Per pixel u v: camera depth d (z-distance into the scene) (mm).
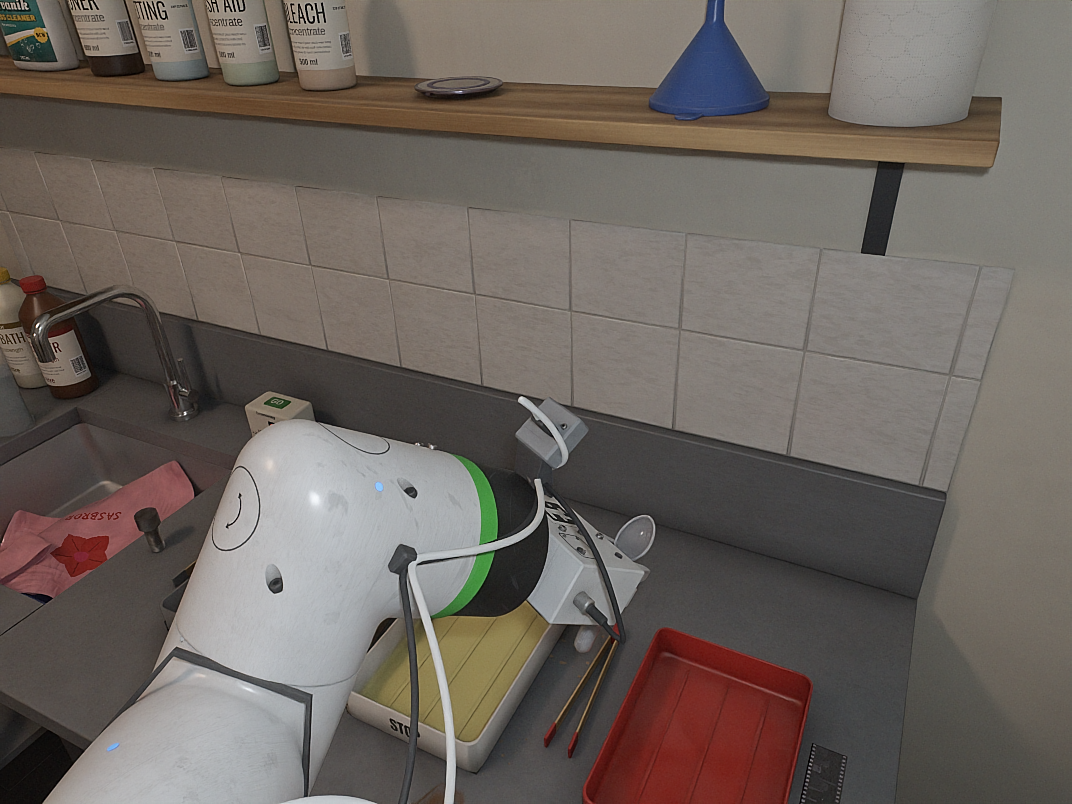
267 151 1167
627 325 1013
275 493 379
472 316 1128
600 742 834
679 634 899
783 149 656
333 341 1293
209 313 1411
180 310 1447
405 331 1205
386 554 401
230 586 383
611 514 1158
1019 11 688
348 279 1209
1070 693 980
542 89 879
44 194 1466
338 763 827
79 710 902
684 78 726
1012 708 1029
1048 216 749
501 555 465
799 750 805
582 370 1082
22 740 1665
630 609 994
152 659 960
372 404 1299
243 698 377
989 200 764
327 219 1169
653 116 726
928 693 1080
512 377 1148
